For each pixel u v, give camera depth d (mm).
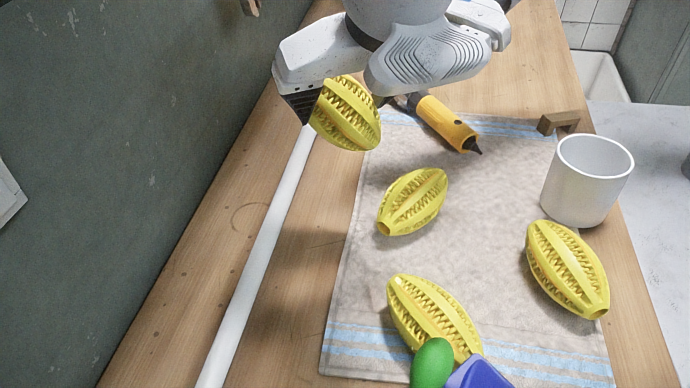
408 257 619
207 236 655
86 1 437
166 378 512
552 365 512
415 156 767
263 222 628
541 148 775
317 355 528
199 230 664
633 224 798
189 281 602
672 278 720
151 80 551
